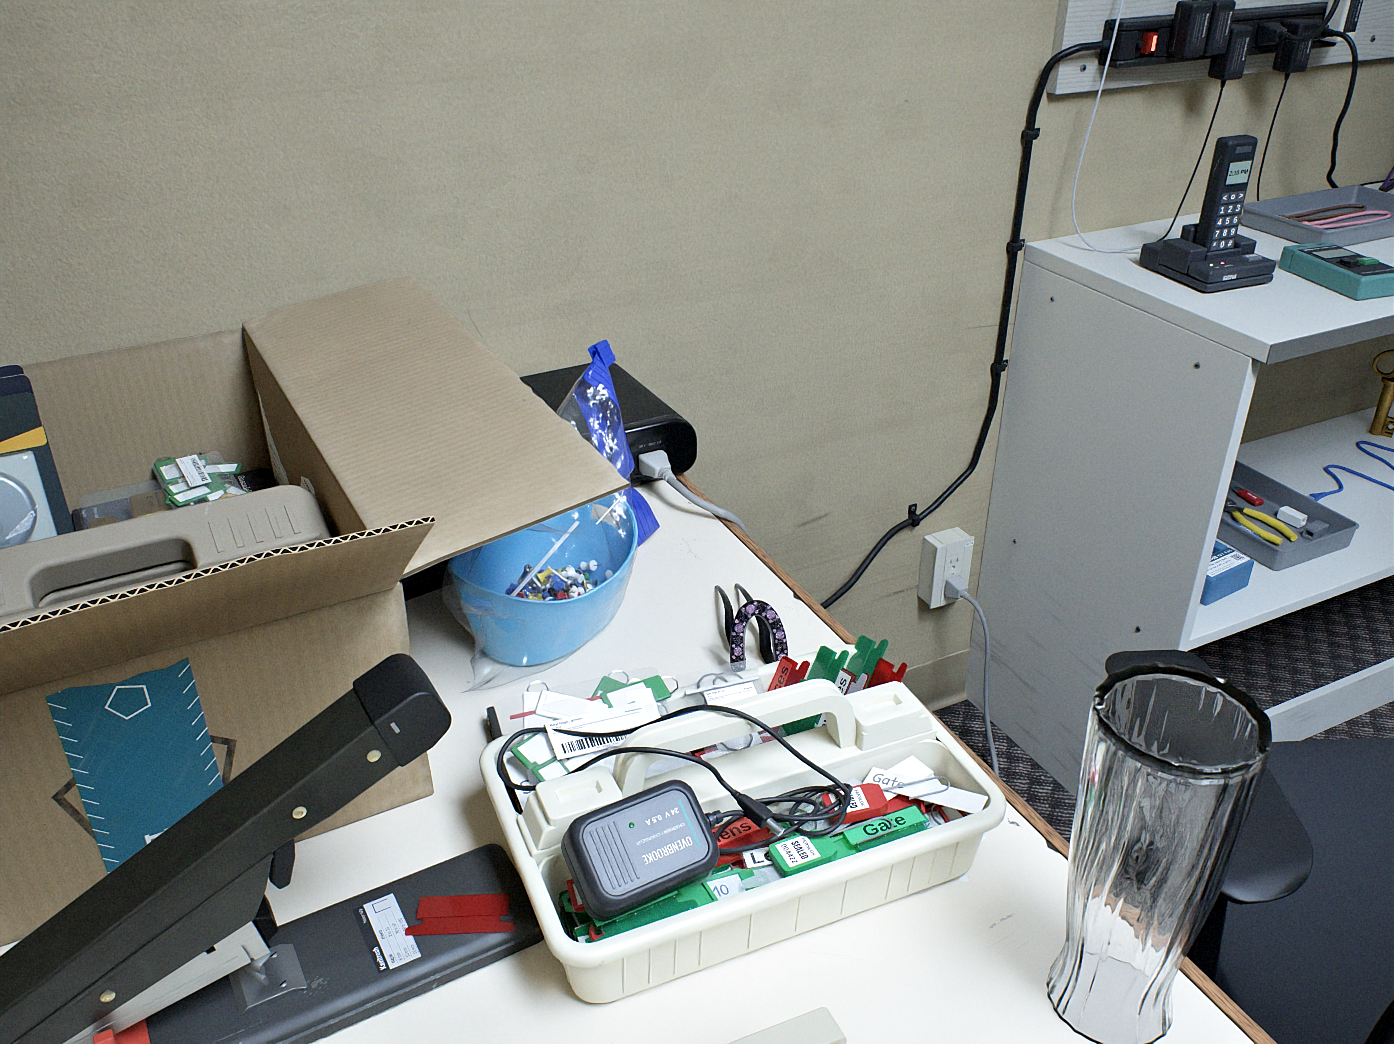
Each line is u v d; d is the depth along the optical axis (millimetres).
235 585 573
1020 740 1945
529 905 696
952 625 1971
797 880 658
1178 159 1726
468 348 968
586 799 678
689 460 1184
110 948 569
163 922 578
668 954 651
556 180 1312
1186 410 1473
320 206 1210
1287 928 986
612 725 758
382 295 1078
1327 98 1810
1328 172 1768
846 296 1565
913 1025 648
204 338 1058
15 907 683
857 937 699
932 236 1585
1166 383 1492
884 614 1882
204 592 560
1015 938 699
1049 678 1840
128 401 1049
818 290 1540
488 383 909
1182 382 1468
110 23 1058
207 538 833
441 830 772
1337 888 1019
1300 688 2086
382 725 590
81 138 1087
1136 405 1546
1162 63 1560
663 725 694
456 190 1266
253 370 1075
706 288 1462
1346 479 1993
